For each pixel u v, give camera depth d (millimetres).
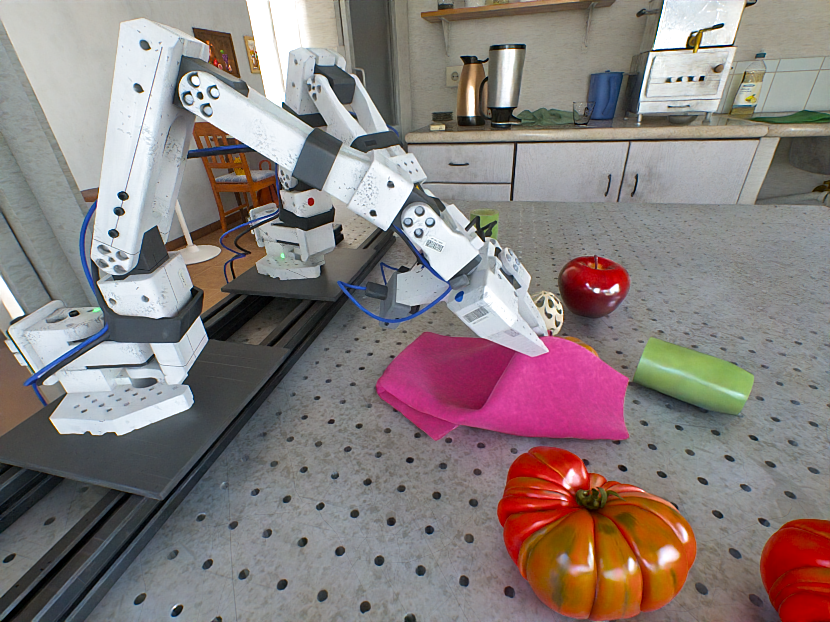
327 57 369
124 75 195
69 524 264
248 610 215
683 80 1404
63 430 286
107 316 253
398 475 286
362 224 830
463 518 256
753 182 1416
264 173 3267
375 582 225
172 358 283
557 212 842
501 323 278
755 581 217
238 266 2772
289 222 468
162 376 299
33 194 503
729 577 219
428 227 249
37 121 445
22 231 500
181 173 264
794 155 1539
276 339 402
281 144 218
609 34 1698
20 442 282
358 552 240
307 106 389
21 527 264
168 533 256
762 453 289
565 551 185
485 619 207
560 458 221
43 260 521
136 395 299
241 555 241
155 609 218
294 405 356
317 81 354
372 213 248
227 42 3471
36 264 525
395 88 1644
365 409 347
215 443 305
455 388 358
